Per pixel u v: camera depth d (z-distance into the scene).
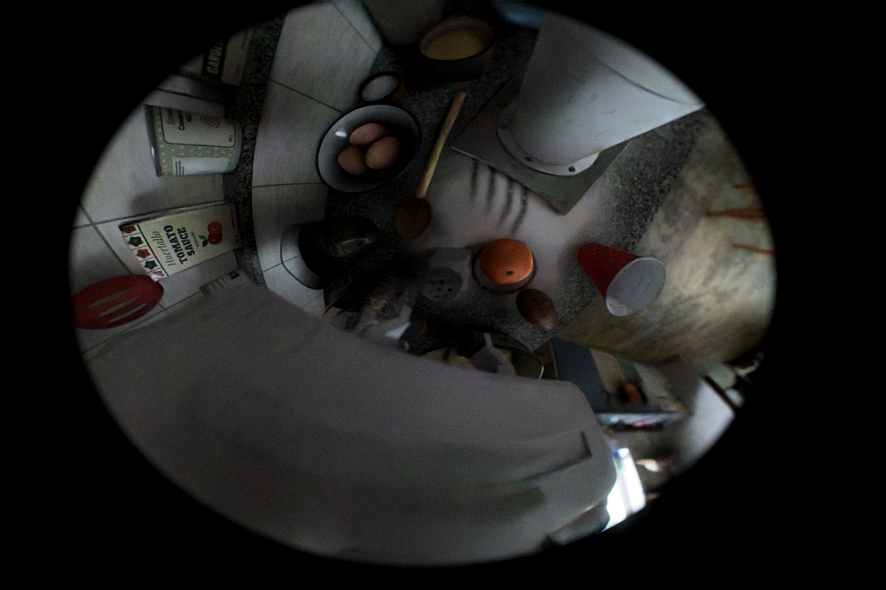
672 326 0.678
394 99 0.116
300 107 0.088
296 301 0.311
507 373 0.074
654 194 0.087
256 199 0.135
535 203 0.174
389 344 0.068
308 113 0.102
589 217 0.152
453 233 0.233
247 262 0.174
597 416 0.471
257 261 0.178
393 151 0.147
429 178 0.188
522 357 0.276
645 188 0.091
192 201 0.085
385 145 0.139
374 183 0.182
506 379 0.060
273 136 0.095
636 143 0.065
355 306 0.166
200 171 0.062
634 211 0.115
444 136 0.147
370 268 0.311
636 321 0.867
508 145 0.127
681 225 0.386
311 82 0.067
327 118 0.129
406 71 0.092
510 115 0.101
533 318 0.206
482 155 0.151
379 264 0.300
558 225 0.177
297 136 0.120
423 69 0.087
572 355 0.974
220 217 0.108
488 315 0.289
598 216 0.146
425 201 0.207
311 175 0.190
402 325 0.085
